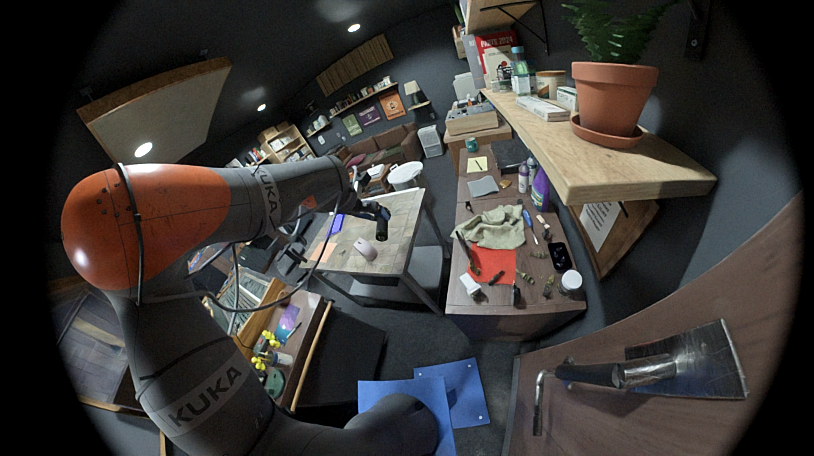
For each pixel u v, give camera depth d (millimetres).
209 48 388
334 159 384
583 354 174
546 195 578
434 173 2799
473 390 817
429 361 1051
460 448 577
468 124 1291
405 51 2067
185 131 670
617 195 116
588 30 75
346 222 1162
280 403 429
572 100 232
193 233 98
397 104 2840
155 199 55
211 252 1518
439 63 2164
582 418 115
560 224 577
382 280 1279
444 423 327
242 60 759
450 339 1120
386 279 1245
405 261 756
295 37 969
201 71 394
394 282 1292
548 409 227
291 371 541
